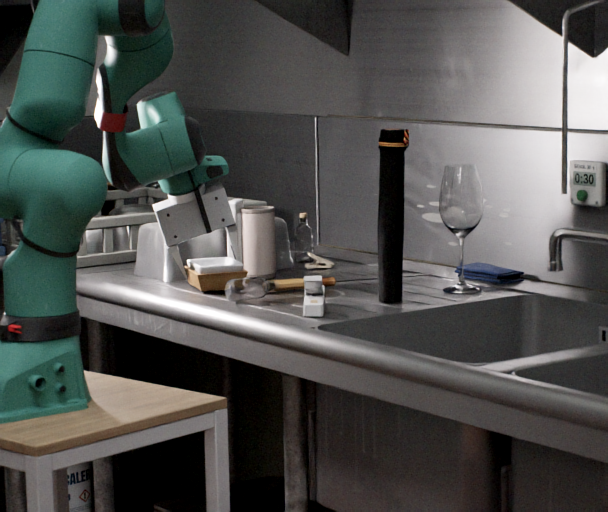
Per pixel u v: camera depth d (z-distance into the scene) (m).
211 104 4.011
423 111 3.361
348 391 2.588
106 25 2.561
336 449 2.632
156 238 3.216
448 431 2.397
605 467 2.143
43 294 2.471
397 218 2.870
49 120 2.476
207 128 3.973
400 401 2.376
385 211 2.869
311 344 2.535
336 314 2.793
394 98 3.432
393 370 2.374
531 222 3.087
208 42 3.991
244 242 3.174
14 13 3.991
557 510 2.227
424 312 2.812
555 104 3.049
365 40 3.490
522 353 2.959
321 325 2.681
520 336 2.952
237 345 2.716
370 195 3.480
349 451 2.604
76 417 2.439
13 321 2.474
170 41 2.739
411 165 3.358
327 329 2.693
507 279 3.079
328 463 2.655
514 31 3.116
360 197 3.509
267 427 3.969
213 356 4.135
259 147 3.799
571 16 2.905
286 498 2.749
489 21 3.170
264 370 3.952
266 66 3.801
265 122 3.768
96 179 2.422
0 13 4.053
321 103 3.643
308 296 2.841
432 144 3.296
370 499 2.572
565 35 2.725
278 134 3.731
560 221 3.024
